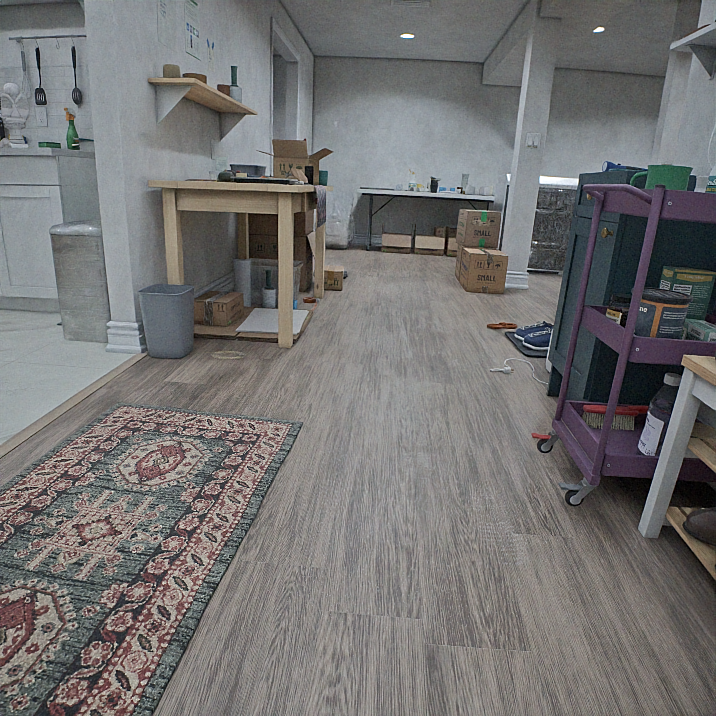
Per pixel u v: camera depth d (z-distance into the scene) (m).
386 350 2.456
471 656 0.847
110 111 1.925
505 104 6.137
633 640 0.883
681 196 0.999
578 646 0.870
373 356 2.360
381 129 6.344
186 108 2.553
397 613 0.933
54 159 2.483
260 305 3.216
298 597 0.959
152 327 2.141
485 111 6.182
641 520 1.186
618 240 1.421
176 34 2.349
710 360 1.026
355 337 2.639
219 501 1.229
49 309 2.833
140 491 1.248
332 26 4.918
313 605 0.942
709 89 1.532
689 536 1.061
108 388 1.857
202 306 2.602
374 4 4.243
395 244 6.039
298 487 1.315
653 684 0.796
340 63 6.122
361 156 6.470
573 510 1.267
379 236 6.777
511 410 1.847
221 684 0.774
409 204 6.625
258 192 2.202
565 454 1.547
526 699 0.771
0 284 2.733
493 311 3.375
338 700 0.760
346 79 6.178
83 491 1.231
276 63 6.171
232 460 1.414
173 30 2.313
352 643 0.864
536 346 2.558
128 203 2.065
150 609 0.900
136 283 2.190
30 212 2.591
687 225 1.390
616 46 4.900
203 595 0.936
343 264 5.033
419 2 4.120
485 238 4.302
